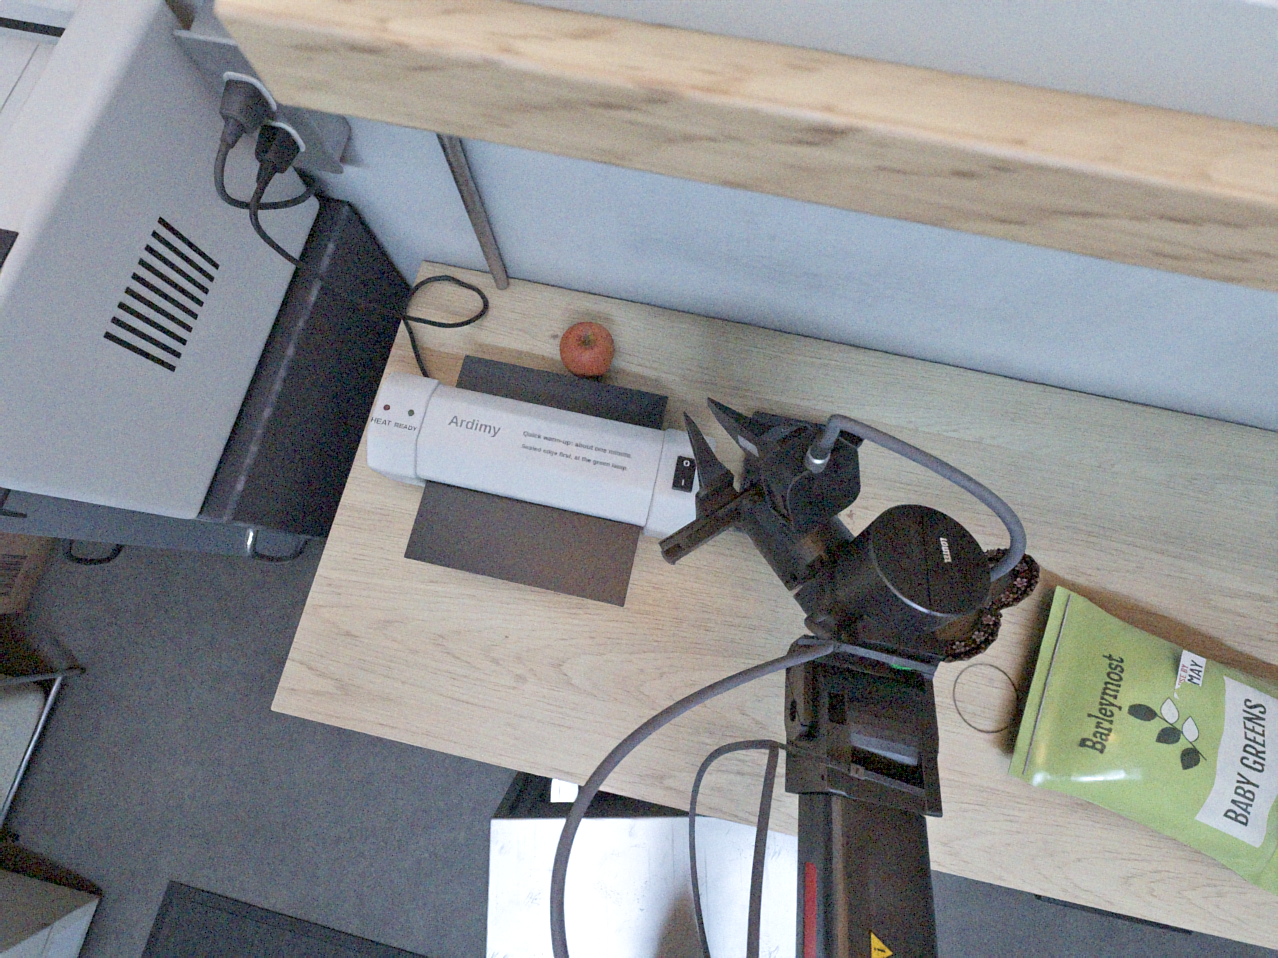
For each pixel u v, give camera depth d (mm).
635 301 654
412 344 613
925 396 625
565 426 530
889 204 124
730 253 530
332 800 1197
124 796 1198
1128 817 502
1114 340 529
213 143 417
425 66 115
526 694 552
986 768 538
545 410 542
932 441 613
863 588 273
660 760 539
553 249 587
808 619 297
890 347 630
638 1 108
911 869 246
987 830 526
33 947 1010
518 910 565
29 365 327
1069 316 510
